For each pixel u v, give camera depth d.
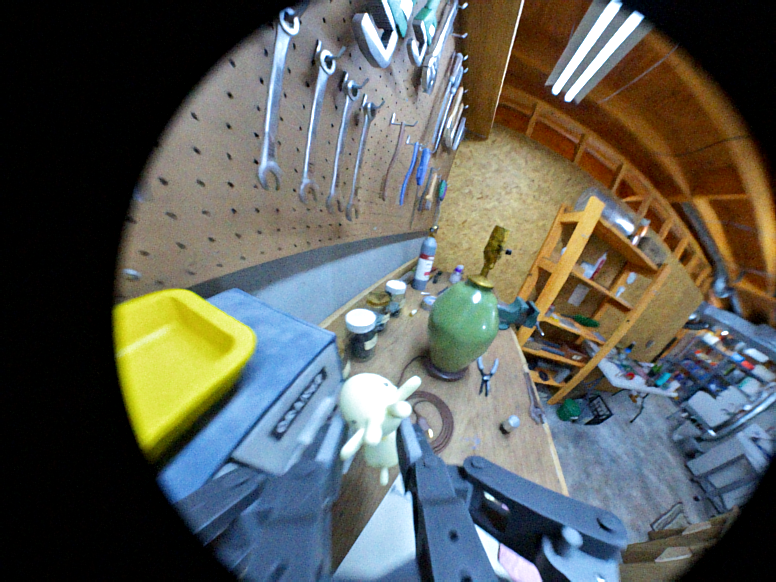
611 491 0.795
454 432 0.302
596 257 1.120
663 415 1.899
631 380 1.118
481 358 0.526
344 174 0.203
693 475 0.863
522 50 0.373
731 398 1.160
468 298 0.309
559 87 0.339
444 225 1.098
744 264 0.671
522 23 0.288
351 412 0.061
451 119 0.415
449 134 0.468
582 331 1.161
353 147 0.188
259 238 0.119
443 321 0.315
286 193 0.129
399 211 0.476
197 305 0.051
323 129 0.127
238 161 0.067
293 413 0.078
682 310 1.270
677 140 0.437
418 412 0.306
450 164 0.811
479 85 0.386
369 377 0.076
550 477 0.253
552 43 0.329
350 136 0.170
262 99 0.055
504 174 0.903
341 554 0.090
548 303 0.960
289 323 0.108
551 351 1.272
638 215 0.927
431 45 0.165
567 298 1.322
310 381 0.094
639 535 0.474
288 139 0.098
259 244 0.122
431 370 0.407
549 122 0.792
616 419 1.577
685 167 0.501
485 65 0.292
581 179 0.854
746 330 0.944
